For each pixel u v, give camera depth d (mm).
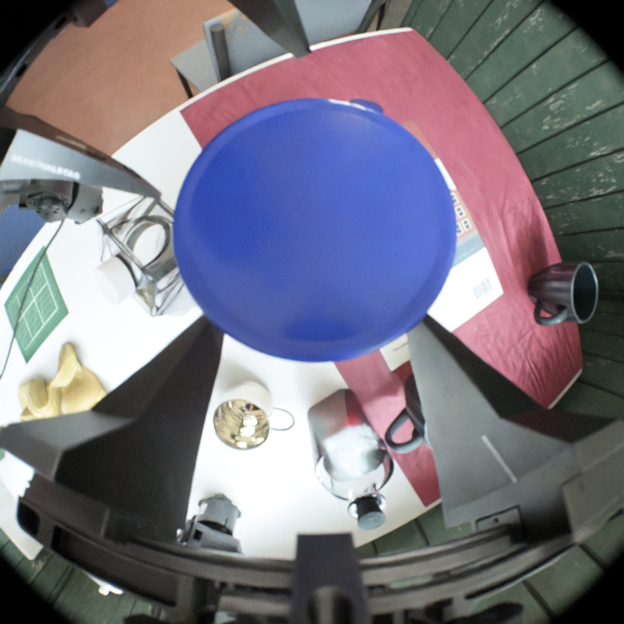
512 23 254
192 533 236
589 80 204
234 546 248
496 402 54
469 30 376
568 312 255
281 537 366
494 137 320
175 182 300
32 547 370
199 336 78
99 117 888
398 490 369
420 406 256
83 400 280
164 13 807
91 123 887
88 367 314
